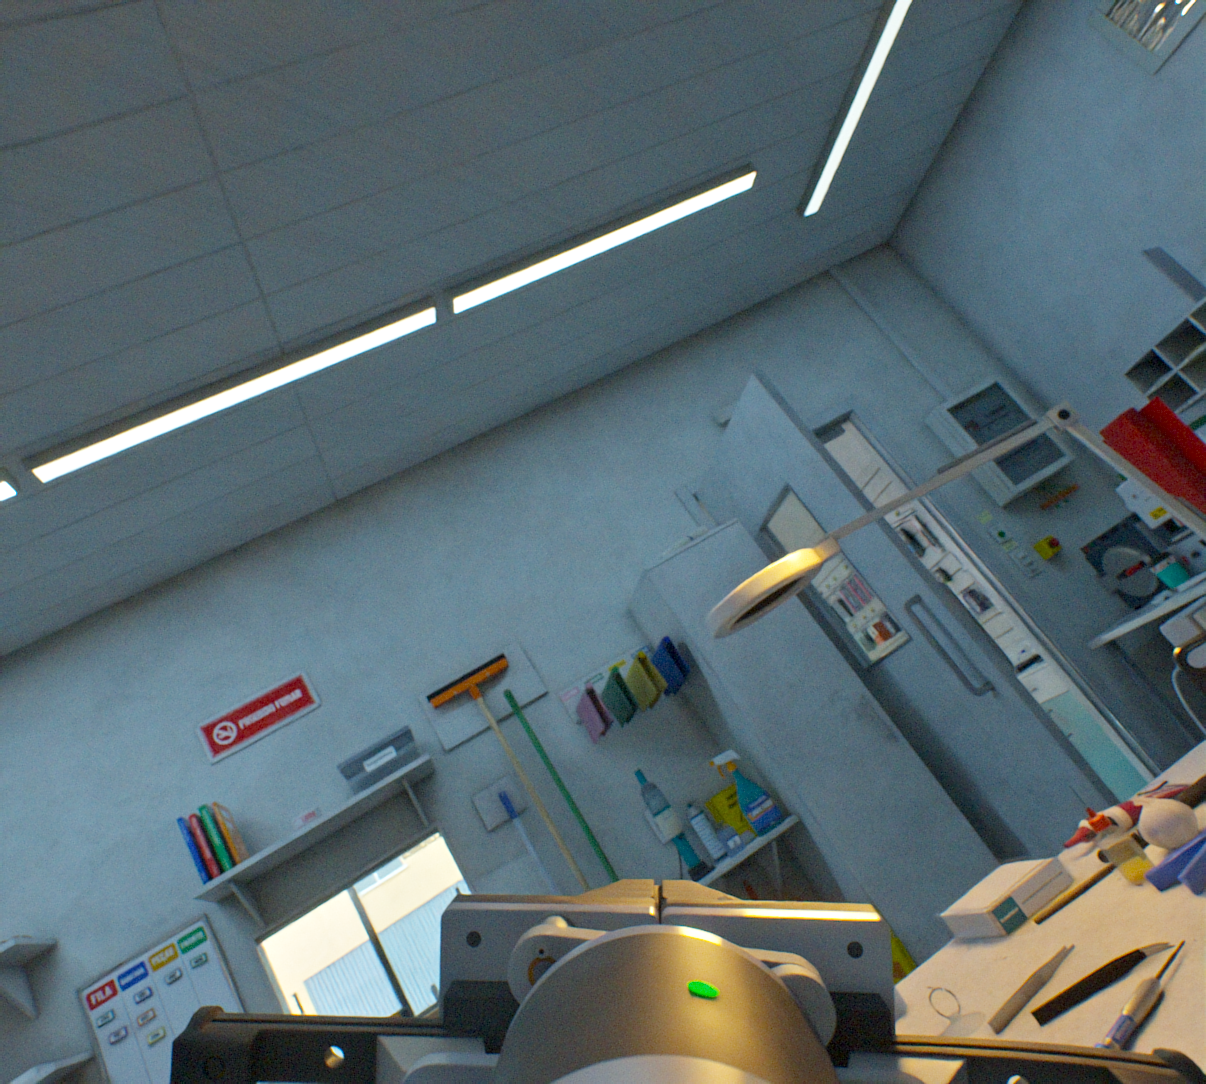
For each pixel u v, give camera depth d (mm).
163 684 3047
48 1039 2594
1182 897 762
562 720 3108
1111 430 1270
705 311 3793
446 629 3215
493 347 3115
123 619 3133
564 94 2333
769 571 1181
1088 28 3045
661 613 2998
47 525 2617
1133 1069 152
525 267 2777
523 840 2874
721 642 2859
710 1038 109
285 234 2208
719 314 3891
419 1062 148
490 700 3104
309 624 3180
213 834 2675
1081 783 2337
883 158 3557
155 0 1613
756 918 169
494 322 2995
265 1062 163
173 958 2690
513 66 2169
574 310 3209
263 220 2135
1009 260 3708
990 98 3452
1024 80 3304
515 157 2423
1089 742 4005
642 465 3590
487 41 2068
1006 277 3759
